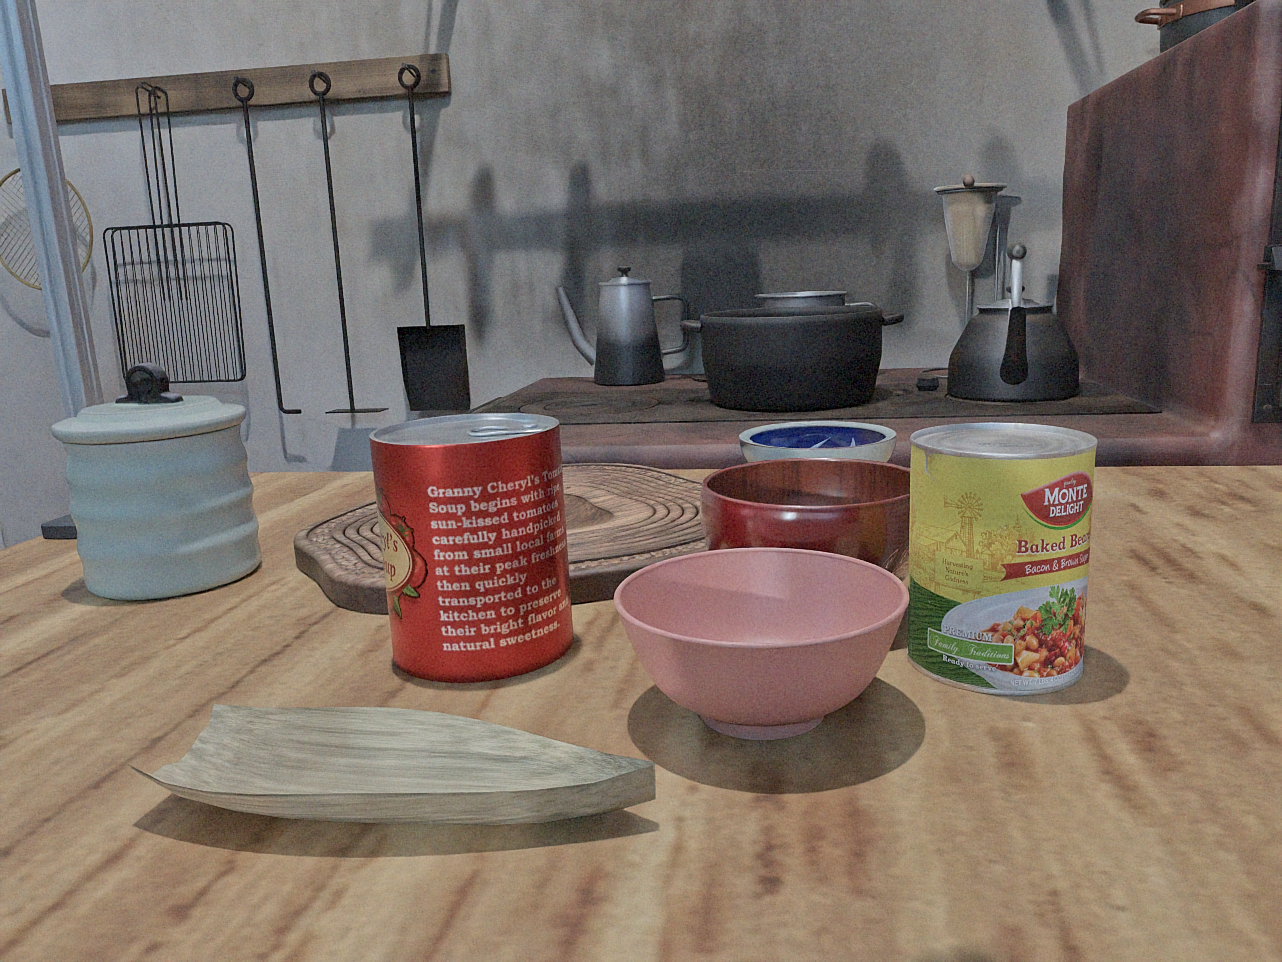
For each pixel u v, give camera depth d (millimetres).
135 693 446
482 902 287
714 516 474
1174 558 568
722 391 1376
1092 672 423
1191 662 428
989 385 1340
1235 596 504
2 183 1895
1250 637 452
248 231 1902
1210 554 572
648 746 376
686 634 428
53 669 478
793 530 445
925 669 427
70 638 519
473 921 279
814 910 277
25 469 2099
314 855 315
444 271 1863
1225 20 1033
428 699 426
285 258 1904
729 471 532
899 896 282
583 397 1577
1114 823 312
